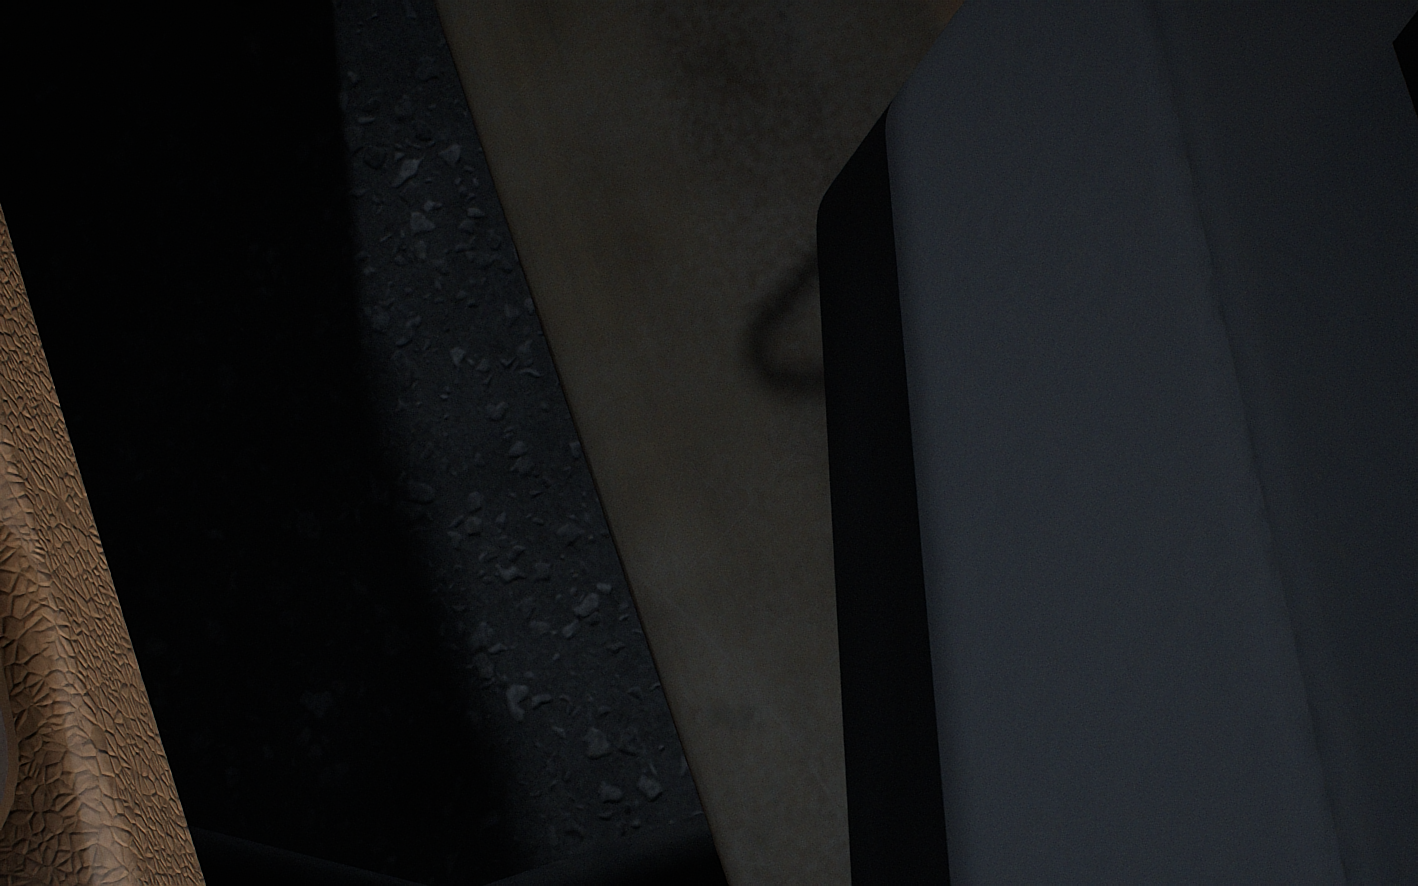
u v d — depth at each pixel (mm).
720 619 557
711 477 559
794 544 556
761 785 553
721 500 559
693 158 565
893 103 53
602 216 567
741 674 556
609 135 568
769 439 558
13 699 642
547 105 570
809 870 551
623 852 1250
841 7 563
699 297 563
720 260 563
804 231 561
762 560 557
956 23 52
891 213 51
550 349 568
